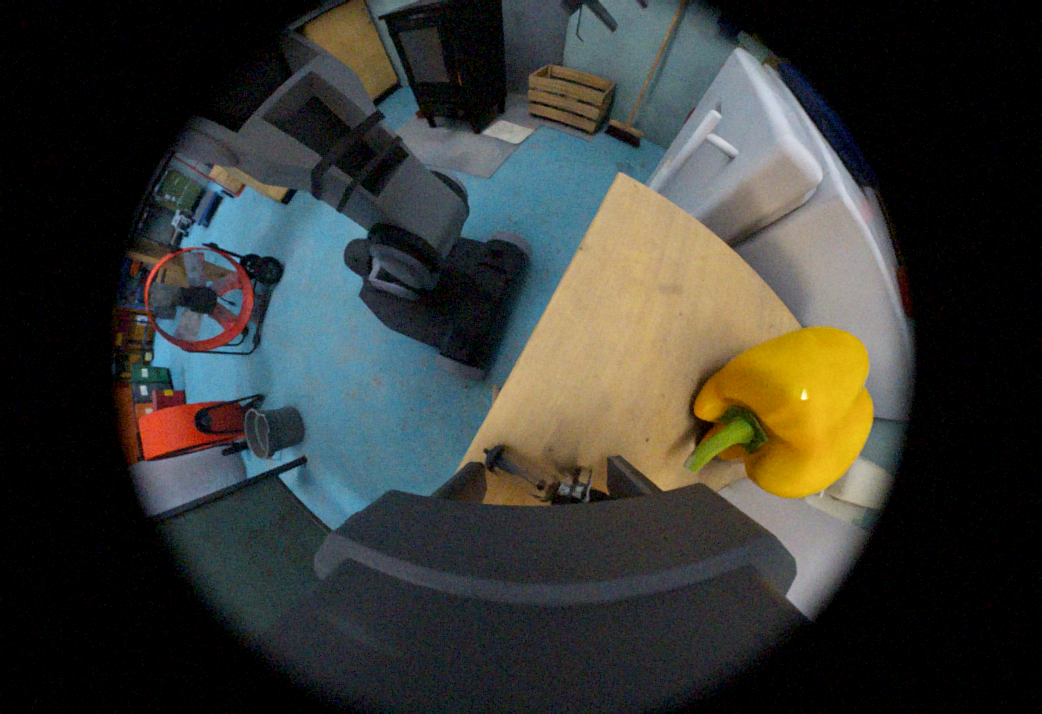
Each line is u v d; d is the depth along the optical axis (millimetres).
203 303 500
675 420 112
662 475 110
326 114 112
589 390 115
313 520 602
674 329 116
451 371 672
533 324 874
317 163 117
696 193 144
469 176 932
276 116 70
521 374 117
